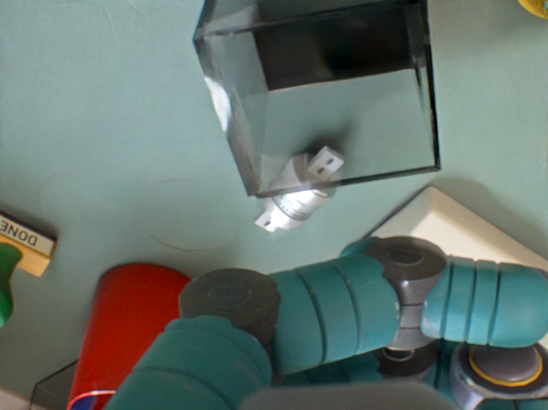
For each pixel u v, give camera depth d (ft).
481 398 0.570
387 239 0.627
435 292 0.569
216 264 1.285
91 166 1.088
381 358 0.636
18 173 1.089
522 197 1.196
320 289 0.546
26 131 1.025
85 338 1.176
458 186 1.166
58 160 1.074
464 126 1.070
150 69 0.959
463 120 1.061
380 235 1.188
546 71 0.999
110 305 1.191
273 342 0.520
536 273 0.579
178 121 1.032
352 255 0.604
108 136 1.044
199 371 0.438
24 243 1.141
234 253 1.264
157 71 0.963
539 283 0.564
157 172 1.106
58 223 1.184
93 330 1.163
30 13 0.875
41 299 1.353
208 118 1.031
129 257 1.260
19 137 1.033
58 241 1.220
